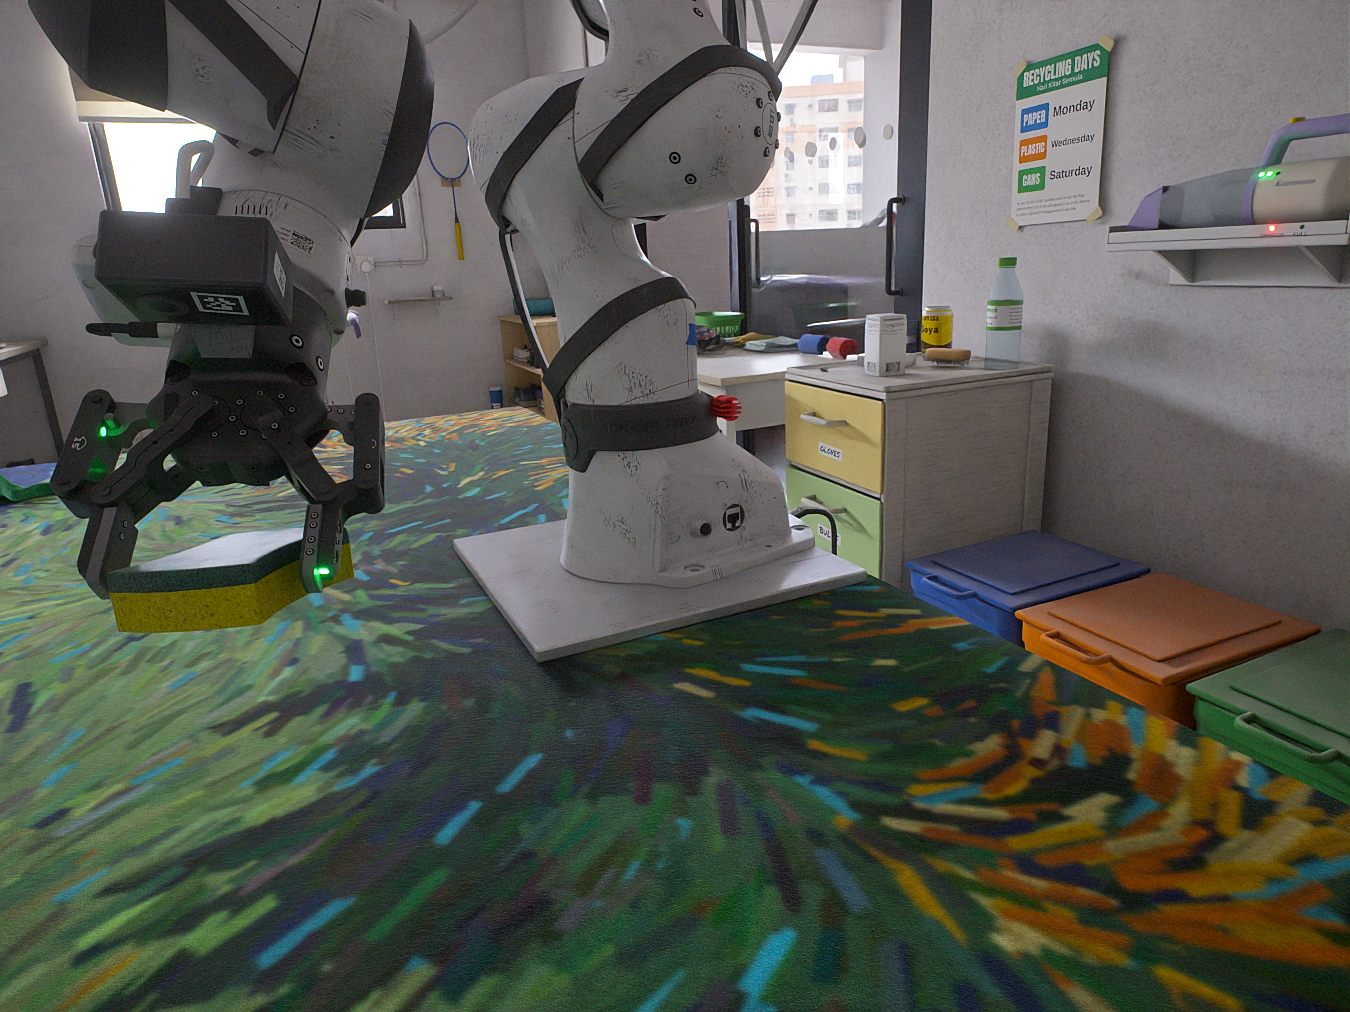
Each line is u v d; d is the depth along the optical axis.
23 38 3.565
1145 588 1.372
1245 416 1.379
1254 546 1.400
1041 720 0.472
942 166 1.893
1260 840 0.372
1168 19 1.391
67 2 0.375
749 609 0.634
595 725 0.490
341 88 0.427
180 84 0.409
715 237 5.092
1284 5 1.237
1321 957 0.312
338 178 0.471
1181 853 0.367
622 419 0.647
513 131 0.628
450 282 4.510
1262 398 1.351
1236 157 1.329
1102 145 1.533
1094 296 1.596
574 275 0.635
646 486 0.655
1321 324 1.258
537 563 0.728
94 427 0.402
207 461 0.405
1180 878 0.353
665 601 0.634
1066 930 0.329
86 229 3.802
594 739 0.476
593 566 0.682
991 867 0.364
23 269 3.742
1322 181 1.125
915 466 1.585
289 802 0.433
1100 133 1.524
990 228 1.797
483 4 4.268
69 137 3.703
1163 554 1.552
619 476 0.662
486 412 1.554
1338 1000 0.294
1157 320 1.490
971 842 0.380
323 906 0.361
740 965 0.320
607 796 0.425
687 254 5.041
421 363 4.544
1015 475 1.692
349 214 0.496
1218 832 0.378
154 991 0.323
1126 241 1.375
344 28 0.423
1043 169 1.648
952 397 1.581
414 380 4.549
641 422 0.648
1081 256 1.608
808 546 0.730
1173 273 1.438
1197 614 1.270
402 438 1.354
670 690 0.525
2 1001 0.322
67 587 0.760
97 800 0.444
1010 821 0.392
